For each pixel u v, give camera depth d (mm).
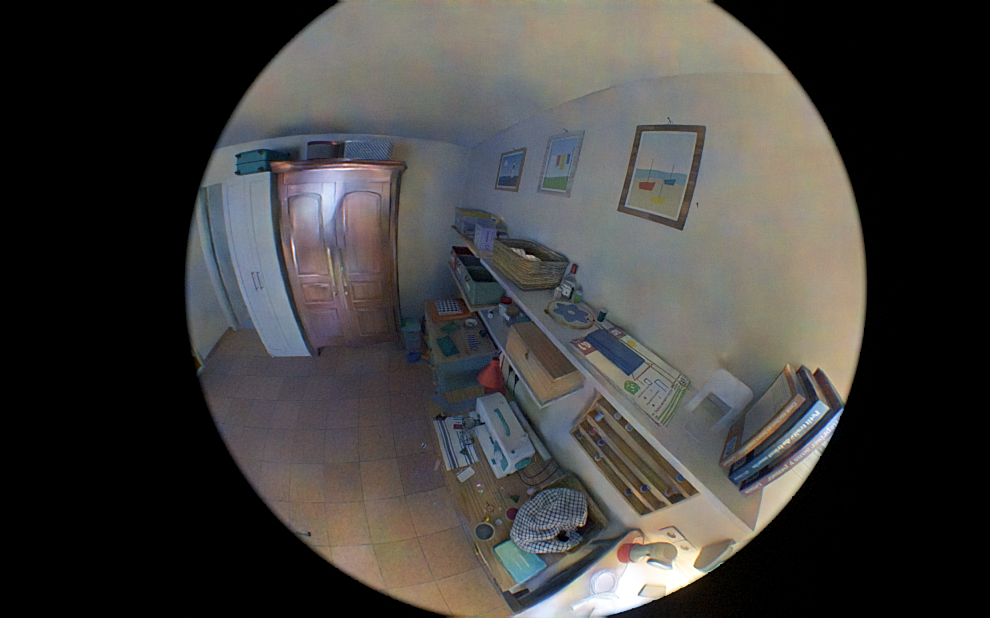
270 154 665
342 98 585
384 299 1775
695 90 281
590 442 672
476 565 501
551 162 833
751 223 266
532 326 811
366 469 876
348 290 1527
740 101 196
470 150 2031
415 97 755
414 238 2197
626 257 574
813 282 151
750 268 279
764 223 239
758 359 252
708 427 262
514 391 1251
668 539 266
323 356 1592
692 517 251
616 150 553
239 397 580
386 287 1735
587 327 562
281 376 1091
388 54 351
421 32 278
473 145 1894
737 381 232
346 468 800
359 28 177
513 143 1148
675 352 440
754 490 96
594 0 155
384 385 1644
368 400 1423
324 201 1103
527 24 273
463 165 2084
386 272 1677
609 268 631
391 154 1496
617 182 572
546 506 504
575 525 443
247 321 1263
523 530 423
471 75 570
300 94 377
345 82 446
